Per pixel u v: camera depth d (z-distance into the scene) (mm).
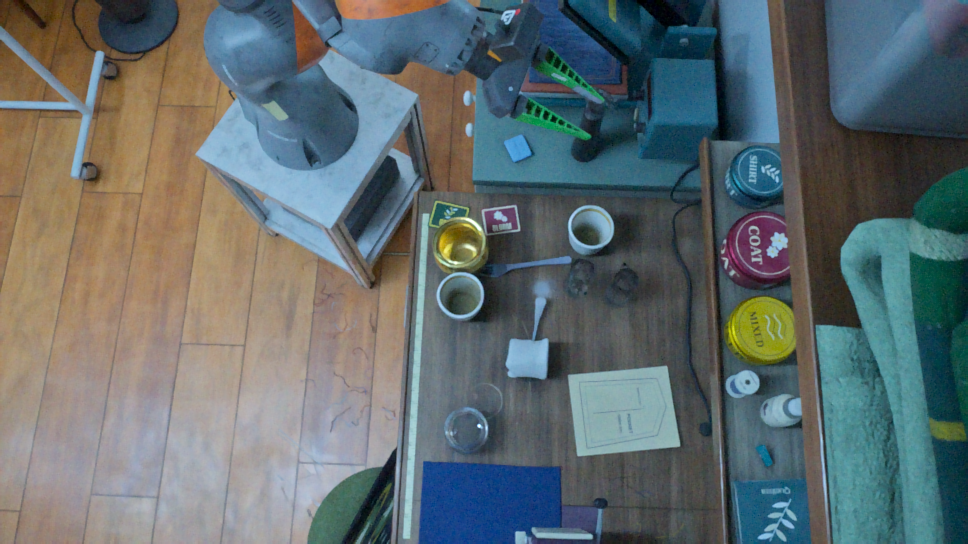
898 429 315
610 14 1227
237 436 2123
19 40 2485
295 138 1635
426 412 1393
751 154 1123
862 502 327
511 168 1488
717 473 1048
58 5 2523
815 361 376
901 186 402
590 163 1491
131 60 2458
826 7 434
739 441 1057
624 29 1260
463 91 2430
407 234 2293
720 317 1107
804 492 1013
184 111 2410
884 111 415
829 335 368
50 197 2326
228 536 2047
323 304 2231
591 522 1339
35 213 2312
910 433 295
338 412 2142
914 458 291
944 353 256
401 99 1784
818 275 388
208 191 2332
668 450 1374
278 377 2170
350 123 1725
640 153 1375
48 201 2323
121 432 2125
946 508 249
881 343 335
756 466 1047
